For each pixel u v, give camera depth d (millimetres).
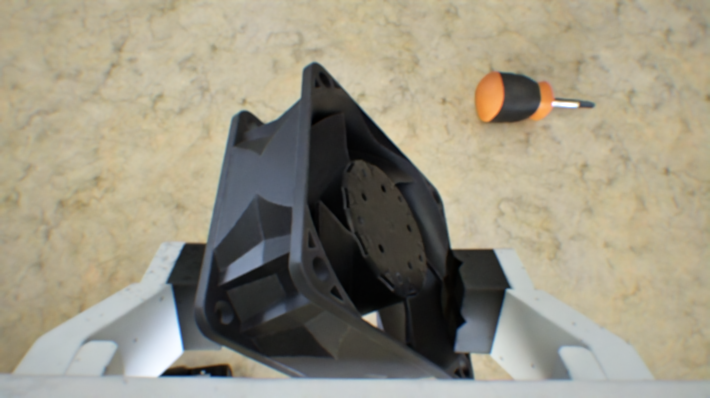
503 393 69
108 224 343
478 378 320
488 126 382
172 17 403
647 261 351
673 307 341
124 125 368
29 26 394
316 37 402
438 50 403
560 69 402
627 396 69
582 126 386
